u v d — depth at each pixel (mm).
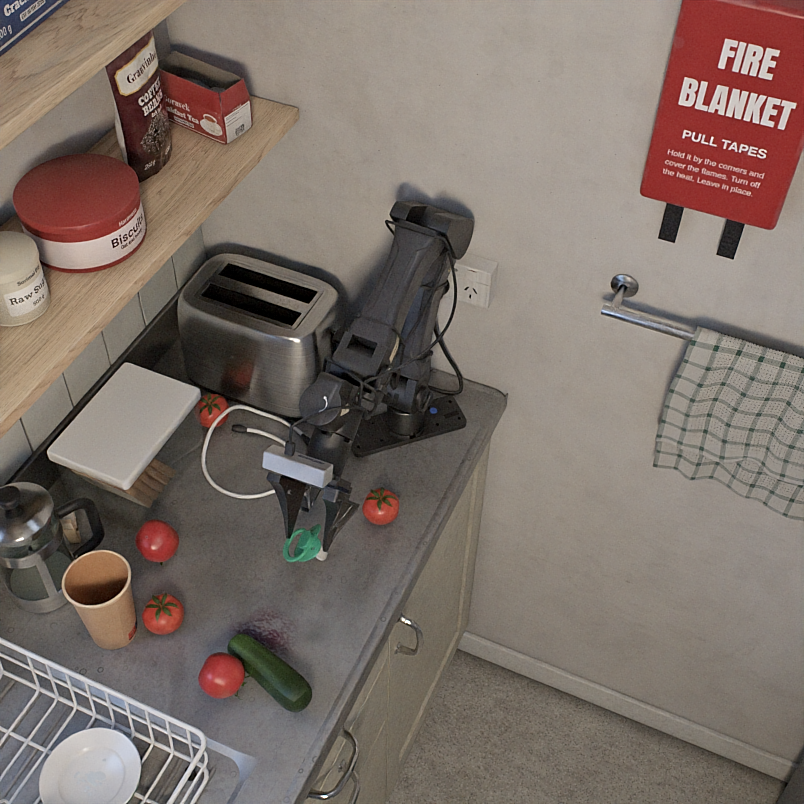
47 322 1253
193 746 1383
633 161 1406
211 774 1355
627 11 1270
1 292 1206
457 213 1594
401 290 1449
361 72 1492
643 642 2161
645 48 1292
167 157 1472
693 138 1301
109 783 1313
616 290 1556
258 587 1542
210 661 1388
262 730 1393
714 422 1558
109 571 1449
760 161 1285
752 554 1839
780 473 1558
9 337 1234
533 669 2396
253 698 1423
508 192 1528
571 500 1946
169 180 1449
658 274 1515
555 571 2121
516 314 1685
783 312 1470
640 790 2257
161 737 1390
